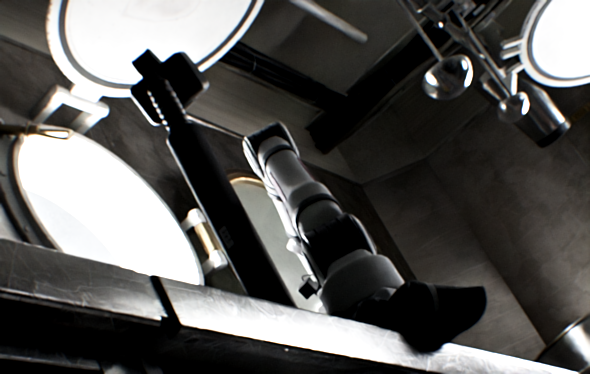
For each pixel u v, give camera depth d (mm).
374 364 1028
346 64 3521
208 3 2298
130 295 792
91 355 771
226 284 2456
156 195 2408
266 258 1616
